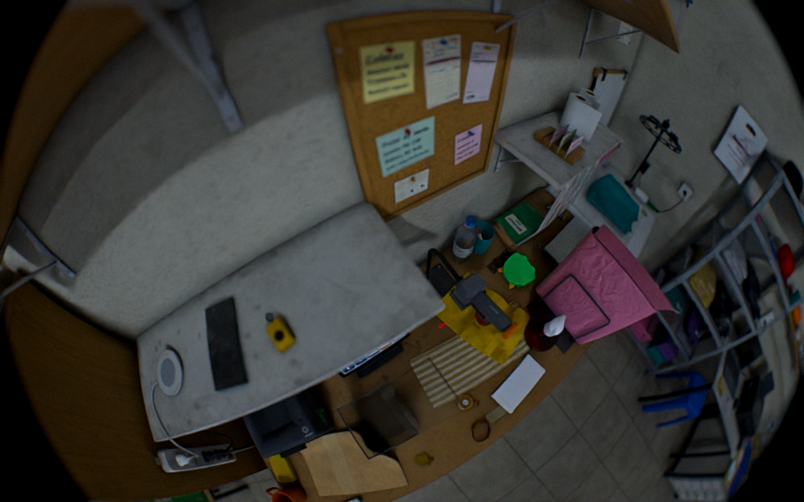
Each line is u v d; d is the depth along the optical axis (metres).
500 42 0.338
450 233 0.829
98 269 0.163
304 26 0.195
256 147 0.275
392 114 0.358
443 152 0.494
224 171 0.265
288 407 0.453
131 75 0.093
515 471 0.880
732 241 0.413
